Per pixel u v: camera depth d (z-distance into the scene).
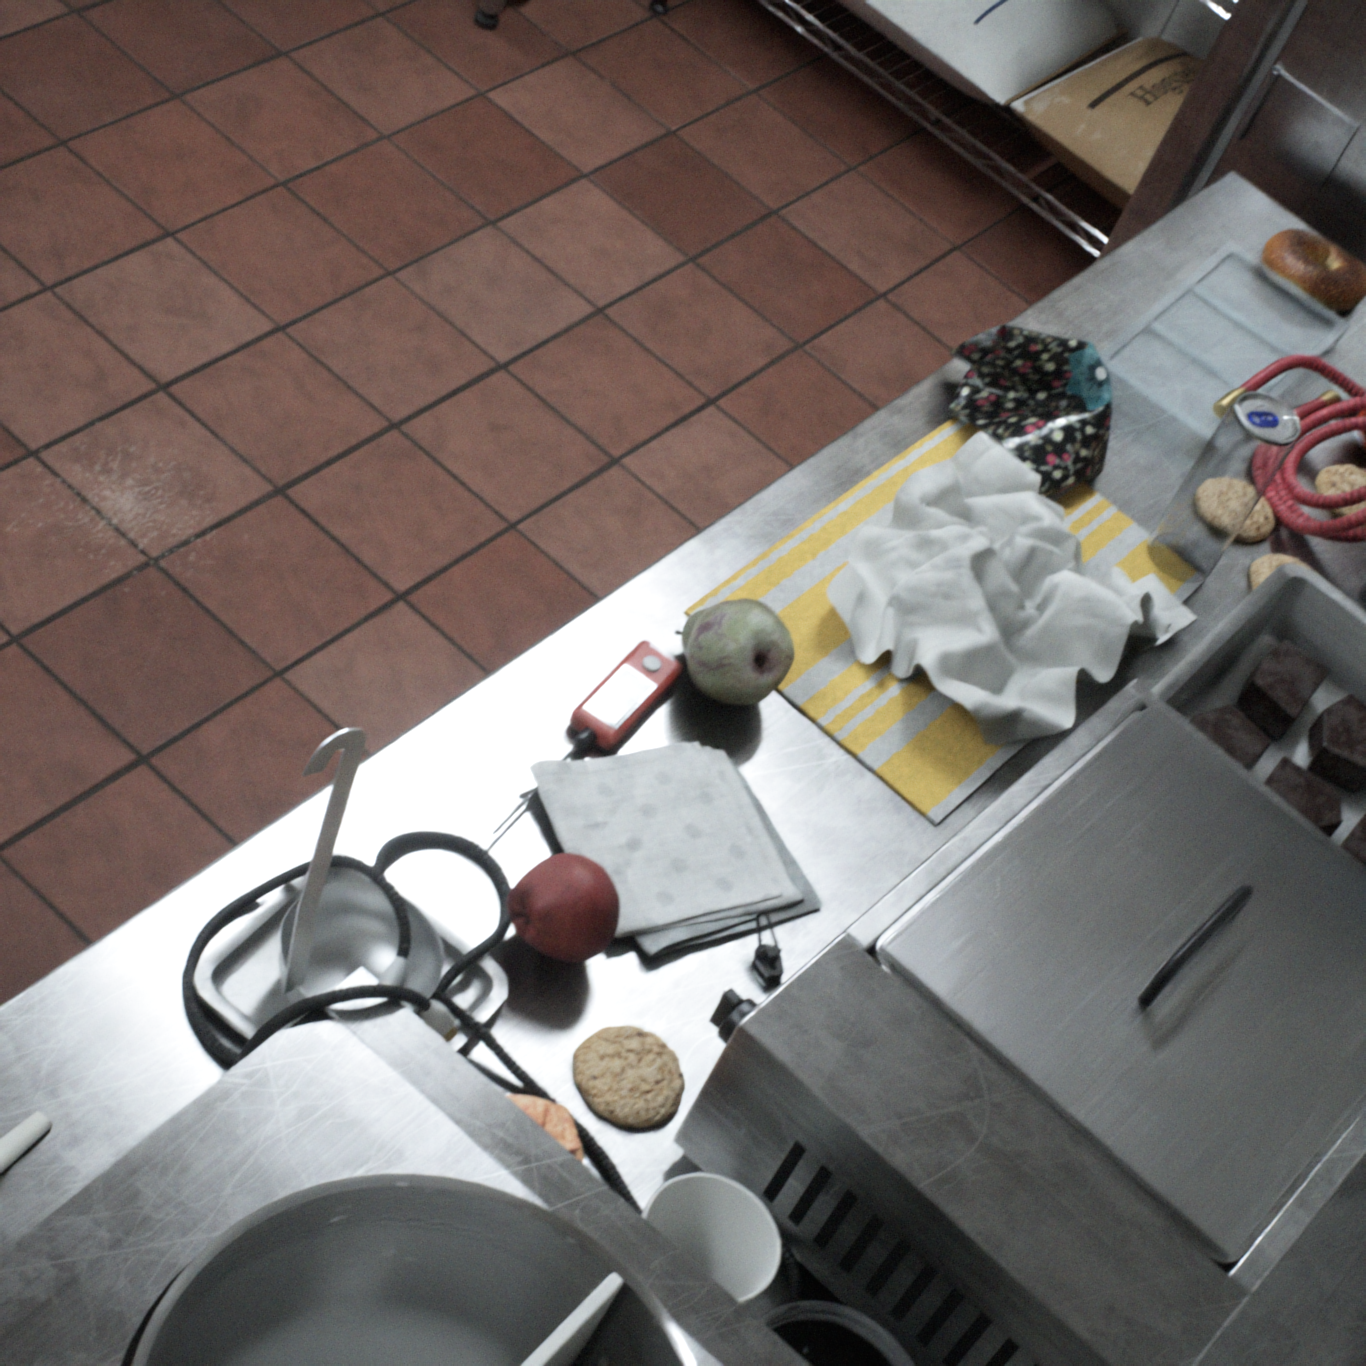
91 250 3.279
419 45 3.785
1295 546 2.146
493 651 3.043
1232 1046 1.553
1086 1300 1.410
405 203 3.535
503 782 1.715
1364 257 2.528
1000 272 3.862
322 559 3.055
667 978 1.651
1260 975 1.599
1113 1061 1.517
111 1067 1.485
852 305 3.697
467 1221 1.294
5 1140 1.427
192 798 2.769
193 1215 1.245
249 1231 1.230
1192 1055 1.539
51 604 2.882
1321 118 2.486
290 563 3.035
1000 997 1.522
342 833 1.646
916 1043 1.490
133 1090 1.480
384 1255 1.307
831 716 1.845
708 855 1.717
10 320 3.152
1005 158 3.770
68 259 3.255
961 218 3.922
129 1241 1.226
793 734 1.826
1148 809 1.664
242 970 1.554
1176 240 2.391
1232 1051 1.551
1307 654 2.042
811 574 1.936
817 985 1.495
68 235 3.284
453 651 3.023
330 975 1.566
